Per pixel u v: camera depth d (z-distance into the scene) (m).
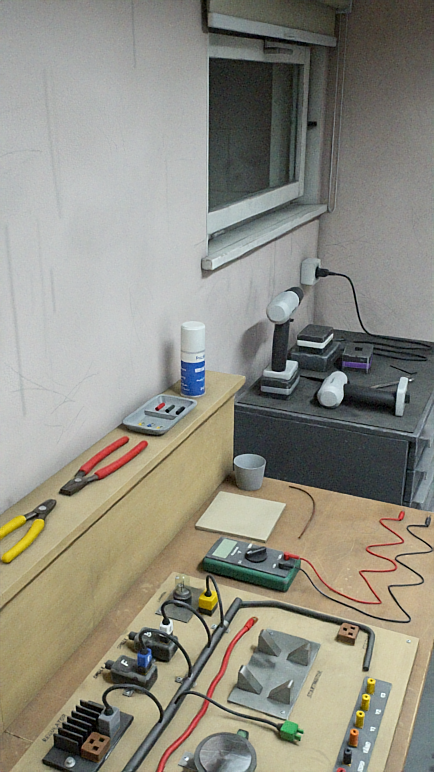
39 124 1.085
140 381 1.496
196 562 1.440
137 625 1.245
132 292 1.411
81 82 1.162
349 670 1.152
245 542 1.444
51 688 1.139
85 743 0.994
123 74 1.268
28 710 1.098
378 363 2.177
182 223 1.560
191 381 1.551
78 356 1.274
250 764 0.956
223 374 1.693
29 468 1.194
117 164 1.294
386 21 2.213
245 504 1.623
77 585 1.190
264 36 1.910
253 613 1.275
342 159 2.396
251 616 1.267
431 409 1.940
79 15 1.132
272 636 1.216
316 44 2.258
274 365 1.905
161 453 1.342
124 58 1.263
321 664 1.164
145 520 1.383
